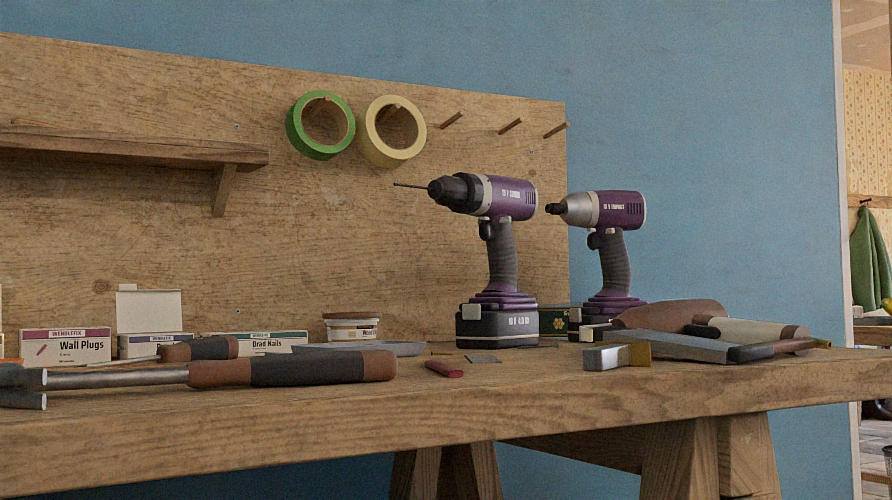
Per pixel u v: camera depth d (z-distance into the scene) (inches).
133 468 22.56
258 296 52.86
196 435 23.39
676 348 37.11
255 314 52.70
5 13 49.78
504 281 51.11
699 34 77.20
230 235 52.23
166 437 23.00
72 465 21.86
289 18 58.18
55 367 41.25
